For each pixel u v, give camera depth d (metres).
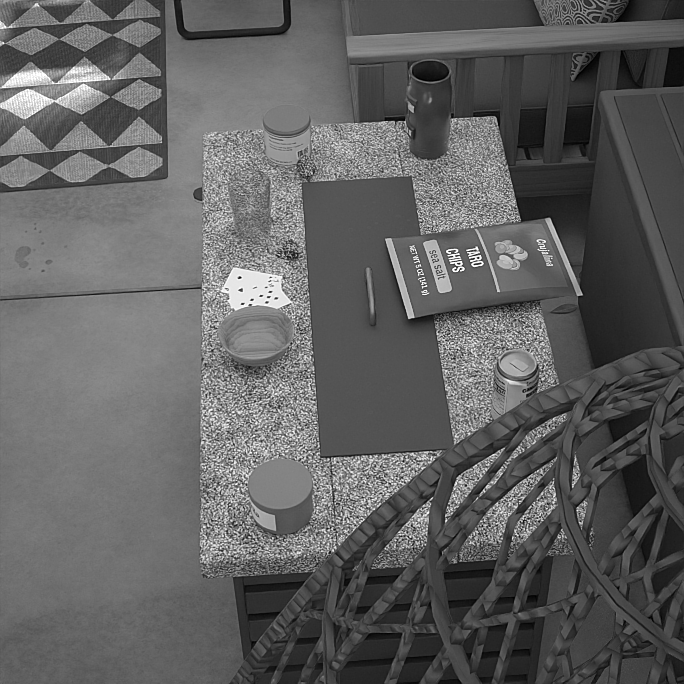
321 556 1.998
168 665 2.564
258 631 2.191
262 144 2.662
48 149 3.646
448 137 2.606
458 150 2.635
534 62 3.189
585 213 3.425
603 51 2.915
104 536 2.773
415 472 2.095
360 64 2.884
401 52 2.868
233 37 3.998
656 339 2.477
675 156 2.625
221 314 2.341
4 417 3.000
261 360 2.204
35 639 2.609
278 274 2.406
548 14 3.157
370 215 2.503
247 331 2.287
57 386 3.060
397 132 2.681
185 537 2.767
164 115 3.738
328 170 2.602
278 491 1.993
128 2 4.135
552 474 0.985
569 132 3.114
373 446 2.127
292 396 2.208
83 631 2.619
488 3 3.365
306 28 4.022
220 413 2.186
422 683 0.973
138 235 3.405
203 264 2.429
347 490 2.074
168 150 3.638
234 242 2.467
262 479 2.009
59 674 2.556
